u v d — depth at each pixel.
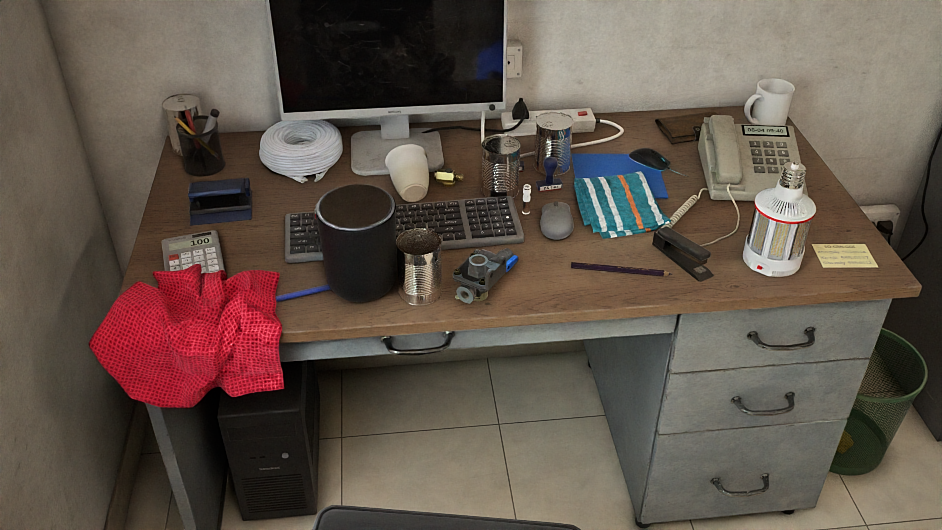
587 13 1.963
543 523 1.574
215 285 1.545
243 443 1.942
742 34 2.035
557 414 2.380
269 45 1.924
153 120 1.998
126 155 2.042
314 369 2.292
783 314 1.675
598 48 2.016
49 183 1.792
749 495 1.924
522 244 1.708
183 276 1.556
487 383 2.467
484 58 1.827
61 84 1.897
